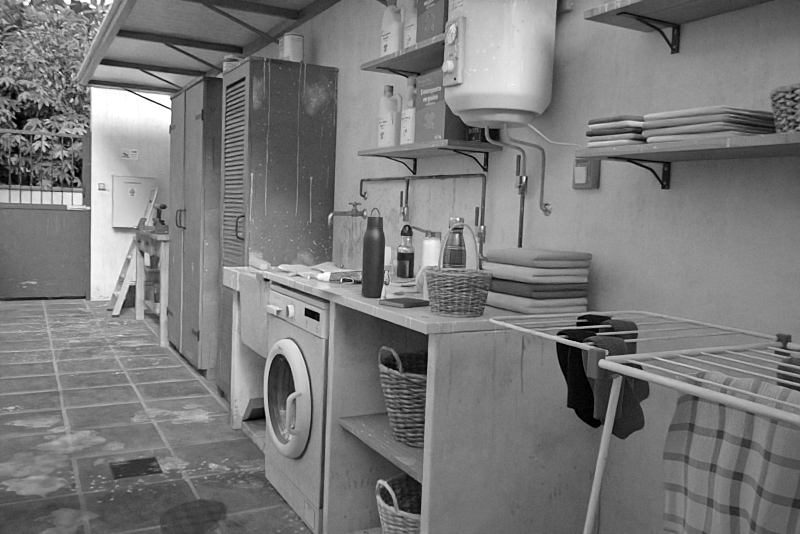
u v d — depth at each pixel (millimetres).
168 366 4975
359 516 2480
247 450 3355
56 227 7768
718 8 1693
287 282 2687
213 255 4562
